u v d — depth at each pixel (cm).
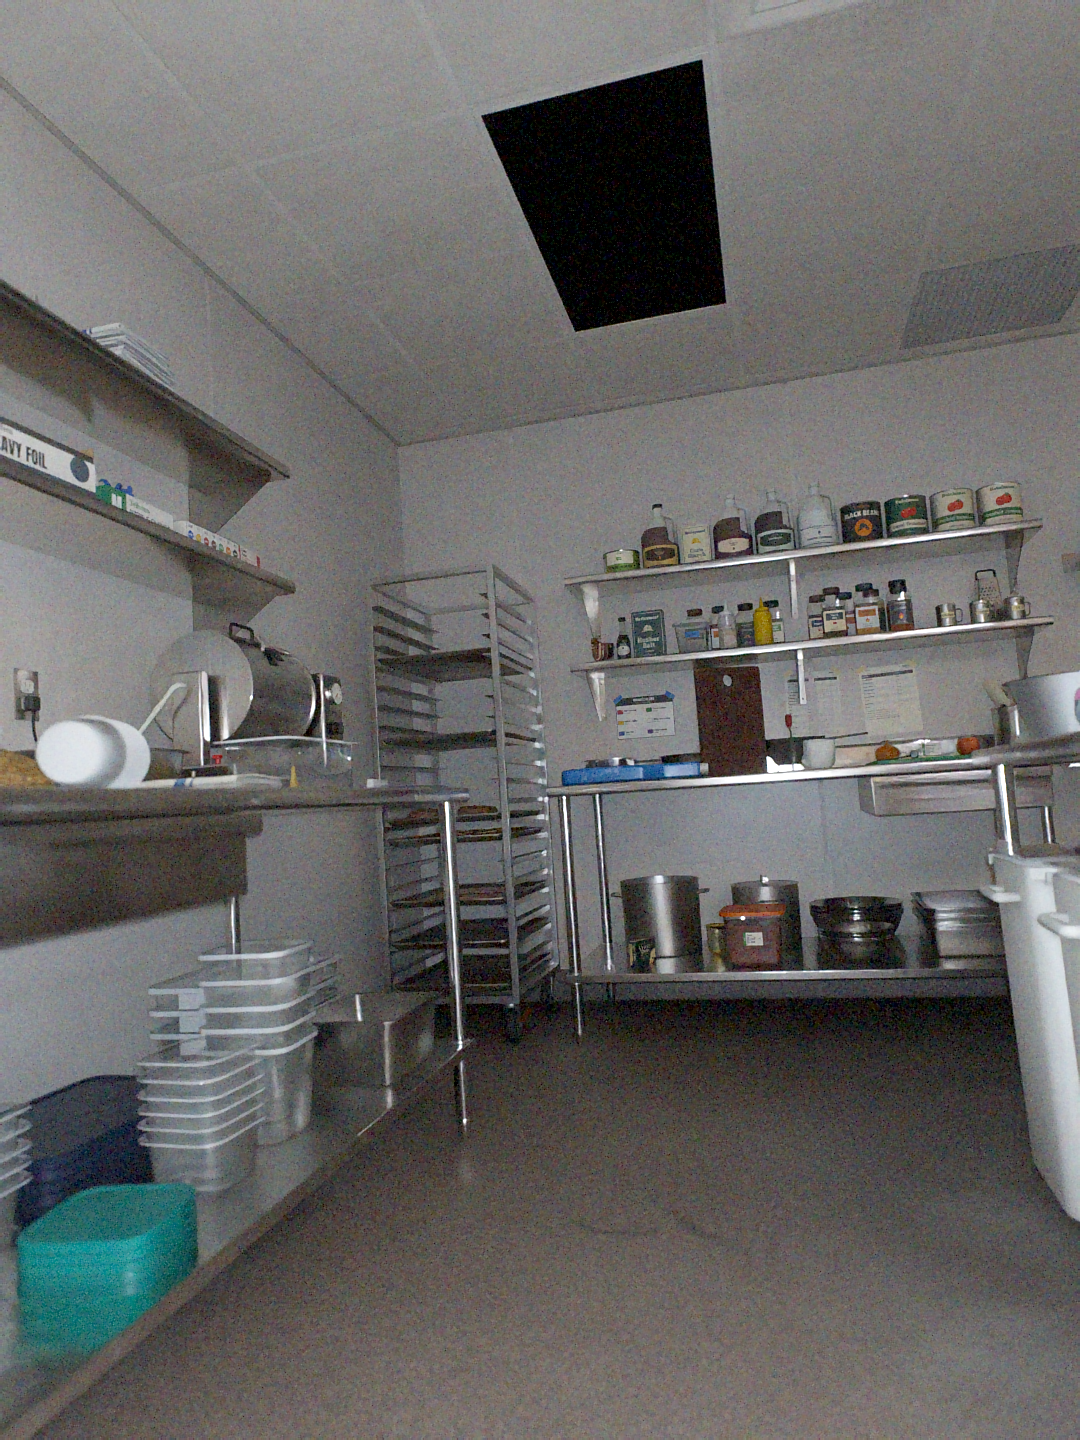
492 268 302.2
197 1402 140.3
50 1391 103.3
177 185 252.9
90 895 114.7
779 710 391.6
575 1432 128.2
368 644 356.7
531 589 422.3
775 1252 174.3
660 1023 354.7
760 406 401.7
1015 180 274.6
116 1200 138.1
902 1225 181.6
